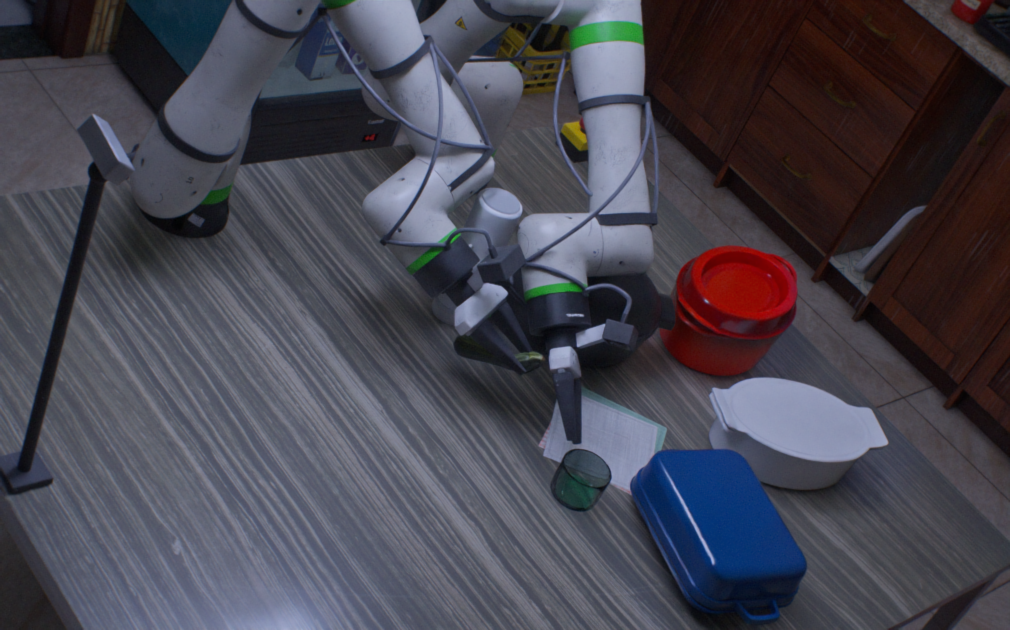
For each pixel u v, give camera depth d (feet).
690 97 16.130
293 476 7.520
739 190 16.149
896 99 14.329
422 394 8.314
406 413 8.155
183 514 7.090
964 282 14.199
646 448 8.655
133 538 6.882
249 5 7.098
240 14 7.144
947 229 14.225
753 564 7.717
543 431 8.456
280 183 9.254
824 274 15.475
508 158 10.414
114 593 6.627
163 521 7.016
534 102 16.097
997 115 13.534
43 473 6.915
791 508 8.754
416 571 7.357
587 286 8.253
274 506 7.330
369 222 8.052
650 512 8.023
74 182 12.399
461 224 9.634
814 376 9.827
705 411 9.131
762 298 9.524
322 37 13.021
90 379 7.500
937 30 13.894
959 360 14.358
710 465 8.173
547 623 7.419
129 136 13.115
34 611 9.294
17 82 13.097
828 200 15.085
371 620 7.035
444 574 7.408
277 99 12.816
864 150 14.683
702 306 9.126
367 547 7.355
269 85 12.992
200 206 8.481
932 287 14.453
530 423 8.465
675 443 8.803
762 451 8.642
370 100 9.273
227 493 7.282
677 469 8.048
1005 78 13.472
